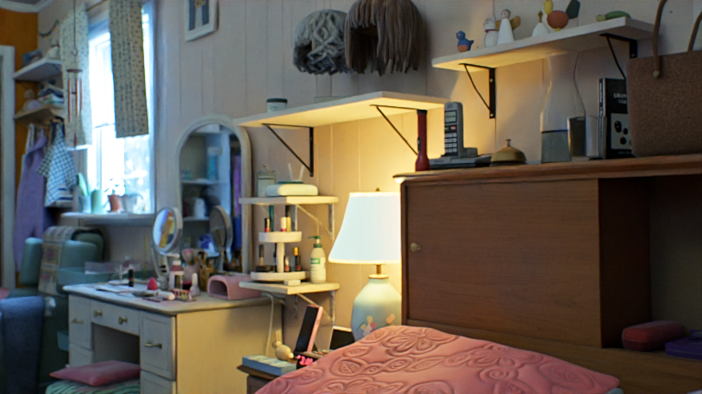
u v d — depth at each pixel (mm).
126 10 3502
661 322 1539
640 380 1406
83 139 3984
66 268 3665
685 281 1560
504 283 1661
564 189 1542
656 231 1610
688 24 1576
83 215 3871
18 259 4538
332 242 2502
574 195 1524
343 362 1533
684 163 1331
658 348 1481
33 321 3598
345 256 2003
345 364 1523
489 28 1890
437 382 1300
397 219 2022
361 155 2389
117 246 3885
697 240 1541
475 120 2024
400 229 1907
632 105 1460
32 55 4734
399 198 2049
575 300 1522
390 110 2182
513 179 1635
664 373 1370
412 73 2211
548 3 1705
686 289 1559
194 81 3247
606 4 1723
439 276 1813
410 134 2217
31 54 4710
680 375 1347
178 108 3362
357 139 2404
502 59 1864
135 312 2662
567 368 1299
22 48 4832
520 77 1910
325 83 2534
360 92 2393
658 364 1379
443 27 2116
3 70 4757
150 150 3554
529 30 1889
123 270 3550
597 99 1740
